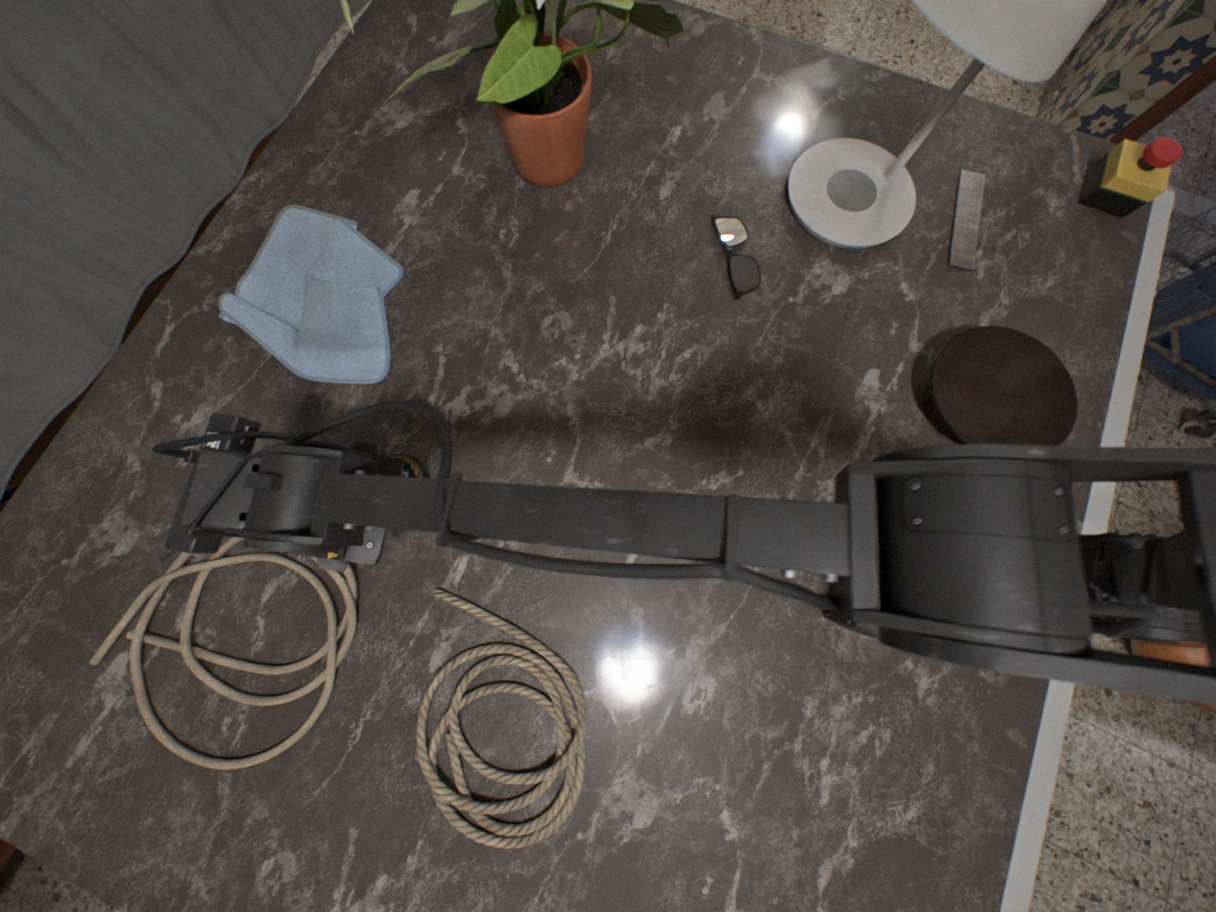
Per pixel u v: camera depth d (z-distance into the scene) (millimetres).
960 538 173
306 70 744
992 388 620
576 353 639
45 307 563
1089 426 609
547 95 590
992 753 525
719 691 542
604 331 646
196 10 579
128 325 880
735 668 548
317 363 627
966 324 643
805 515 206
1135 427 1448
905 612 184
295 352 620
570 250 676
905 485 192
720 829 511
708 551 216
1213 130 1693
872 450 605
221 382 635
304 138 725
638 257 672
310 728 538
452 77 749
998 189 691
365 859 508
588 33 767
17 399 581
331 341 633
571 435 613
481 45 504
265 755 524
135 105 563
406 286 665
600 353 639
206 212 694
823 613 551
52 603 572
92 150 549
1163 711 1269
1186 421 1450
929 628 173
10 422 587
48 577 579
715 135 719
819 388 624
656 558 577
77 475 608
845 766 524
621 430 614
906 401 619
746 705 539
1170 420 1452
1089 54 1565
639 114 729
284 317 654
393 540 585
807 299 654
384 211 694
